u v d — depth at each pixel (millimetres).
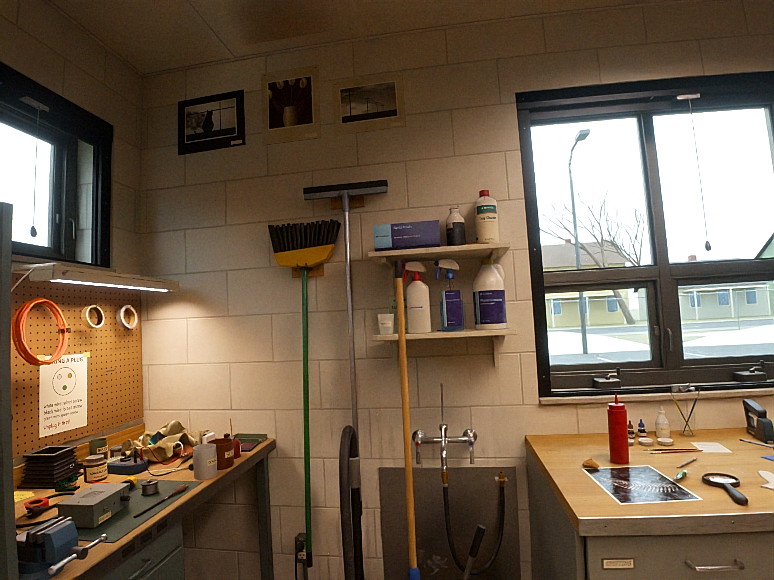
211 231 1888
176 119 1953
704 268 1742
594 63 1677
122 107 1858
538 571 1452
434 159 1753
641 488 1069
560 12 1691
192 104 1942
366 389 1737
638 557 931
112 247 1770
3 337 715
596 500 1023
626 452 1249
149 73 1968
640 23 1658
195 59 1896
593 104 1690
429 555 1652
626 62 1658
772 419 1497
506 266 1683
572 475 1195
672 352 1742
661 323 1759
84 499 1009
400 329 1380
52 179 1737
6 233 731
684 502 970
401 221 1758
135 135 1938
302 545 1675
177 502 1134
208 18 1638
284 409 1785
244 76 1912
